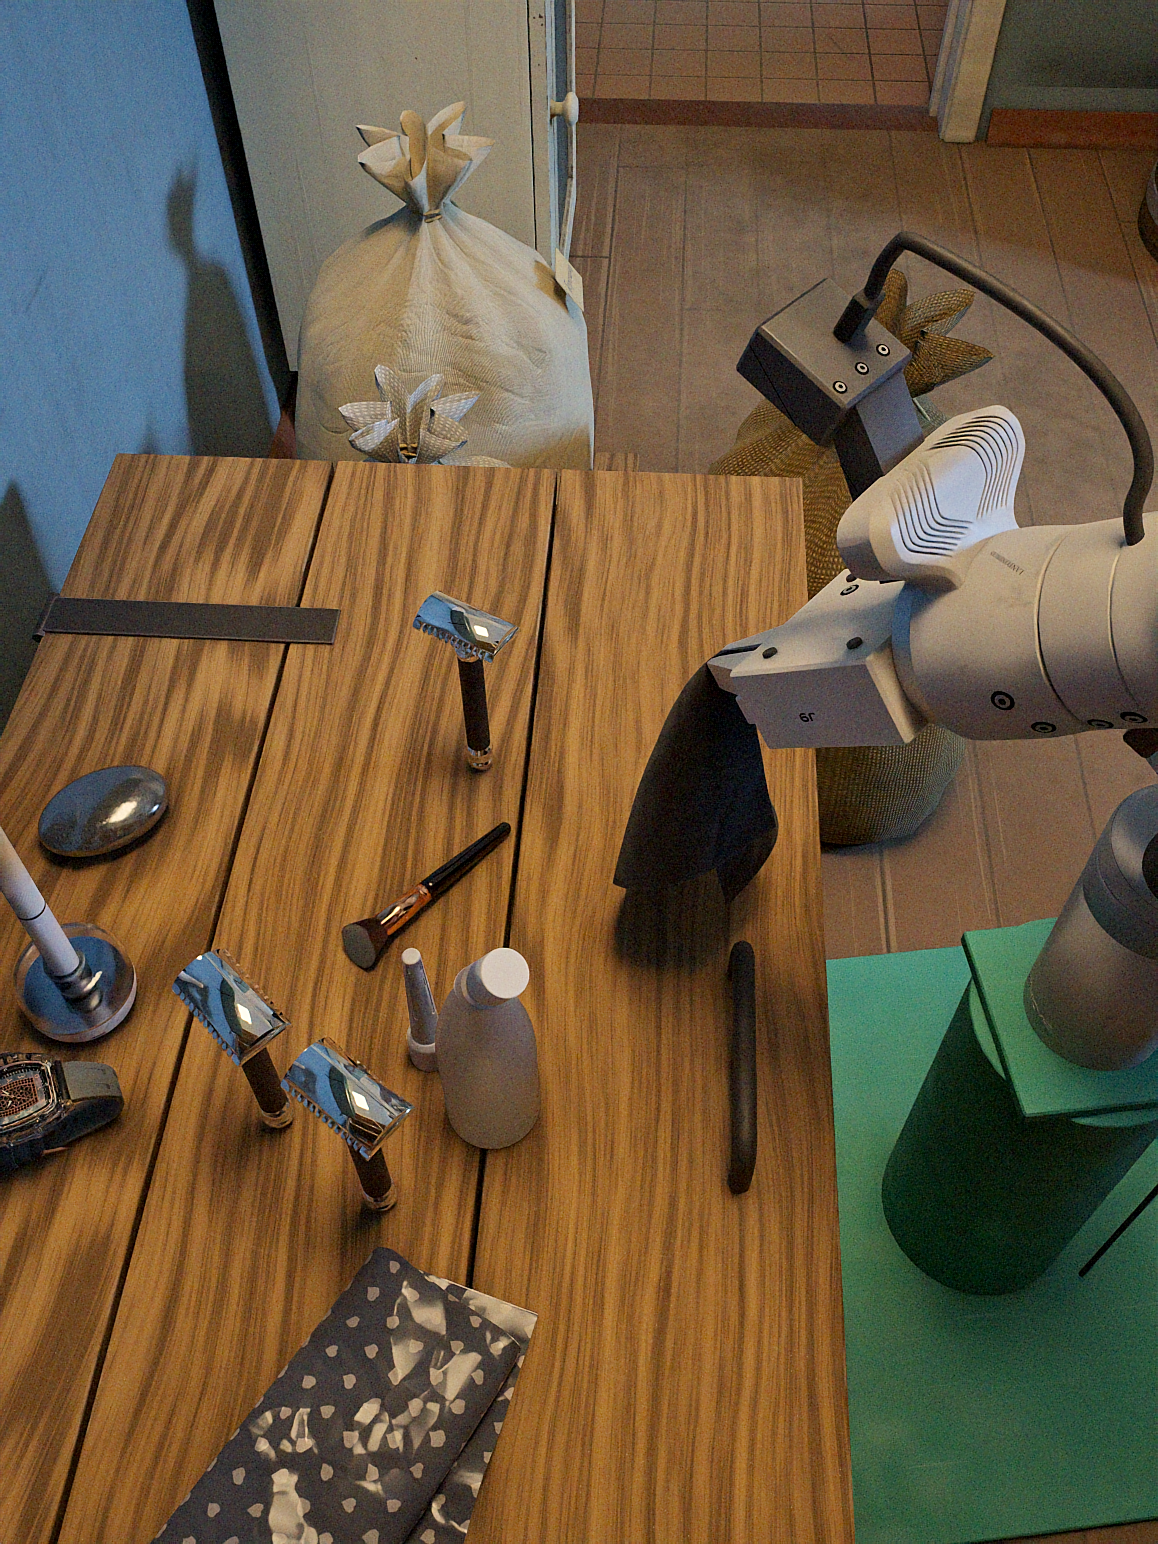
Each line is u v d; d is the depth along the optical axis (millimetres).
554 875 813
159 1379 645
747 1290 667
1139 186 2256
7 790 855
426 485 1023
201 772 862
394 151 1314
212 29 1491
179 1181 703
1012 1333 1156
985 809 1501
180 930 793
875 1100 1283
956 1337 1155
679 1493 614
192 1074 738
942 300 1218
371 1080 596
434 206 1338
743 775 667
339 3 1392
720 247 2162
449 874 799
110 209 1240
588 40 2582
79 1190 700
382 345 1369
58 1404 639
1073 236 2170
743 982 722
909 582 502
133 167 1289
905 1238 1179
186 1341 655
